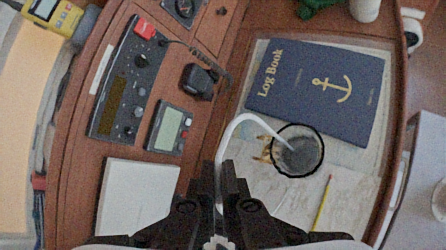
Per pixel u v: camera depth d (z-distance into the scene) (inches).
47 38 10.90
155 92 14.14
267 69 17.94
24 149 11.14
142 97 12.41
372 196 11.74
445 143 11.62
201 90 16.74
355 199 12.40
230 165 4.17
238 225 2.88
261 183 16.63
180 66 15.64
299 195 14.76
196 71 15.56
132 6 10.33
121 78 10.66
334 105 14.18
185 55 15.78
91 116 9.78
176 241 2.16
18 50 8.98
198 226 2.85
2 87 8.55
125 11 10.09
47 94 12.19
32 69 10.57
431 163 12.30
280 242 2.11
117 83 10.52
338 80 14.31
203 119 20.12
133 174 11.94
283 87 16.77
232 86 20.61
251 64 19.96
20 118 10.49
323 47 15.44
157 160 15.87
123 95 11.11
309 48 16.13
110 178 10.43
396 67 12.32
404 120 10.76
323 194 13.80
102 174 11.14
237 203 2.99
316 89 15.19
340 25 15.63
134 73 11.39
